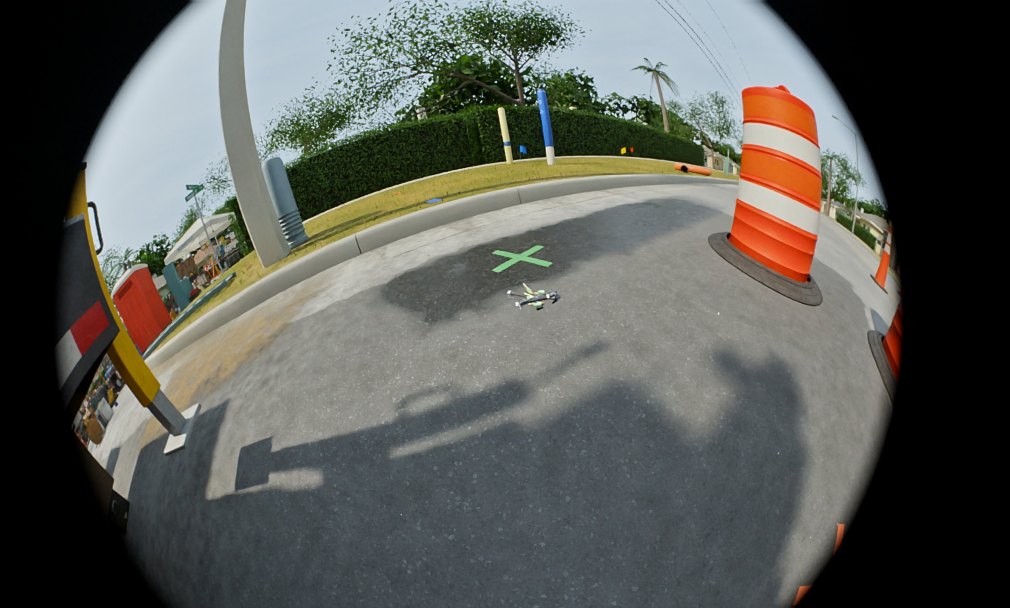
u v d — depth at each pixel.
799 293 0.412
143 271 2.092
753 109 0.305
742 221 0.674
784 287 0.476
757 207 0.543
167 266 2.777
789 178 0.302
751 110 0.321
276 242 1.864
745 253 0.701
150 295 2.387
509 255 1.102
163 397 0.229
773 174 0.378
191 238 4.260
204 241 6.260
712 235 0.970
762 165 0.419
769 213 0.482
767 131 0.295
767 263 0.574
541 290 0.783
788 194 0.342
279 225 1.966
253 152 1.380
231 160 1.216
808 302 0.370
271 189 1.812
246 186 1.442
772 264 0.548
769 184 0.422
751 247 0.649
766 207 0.488
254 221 1.645
